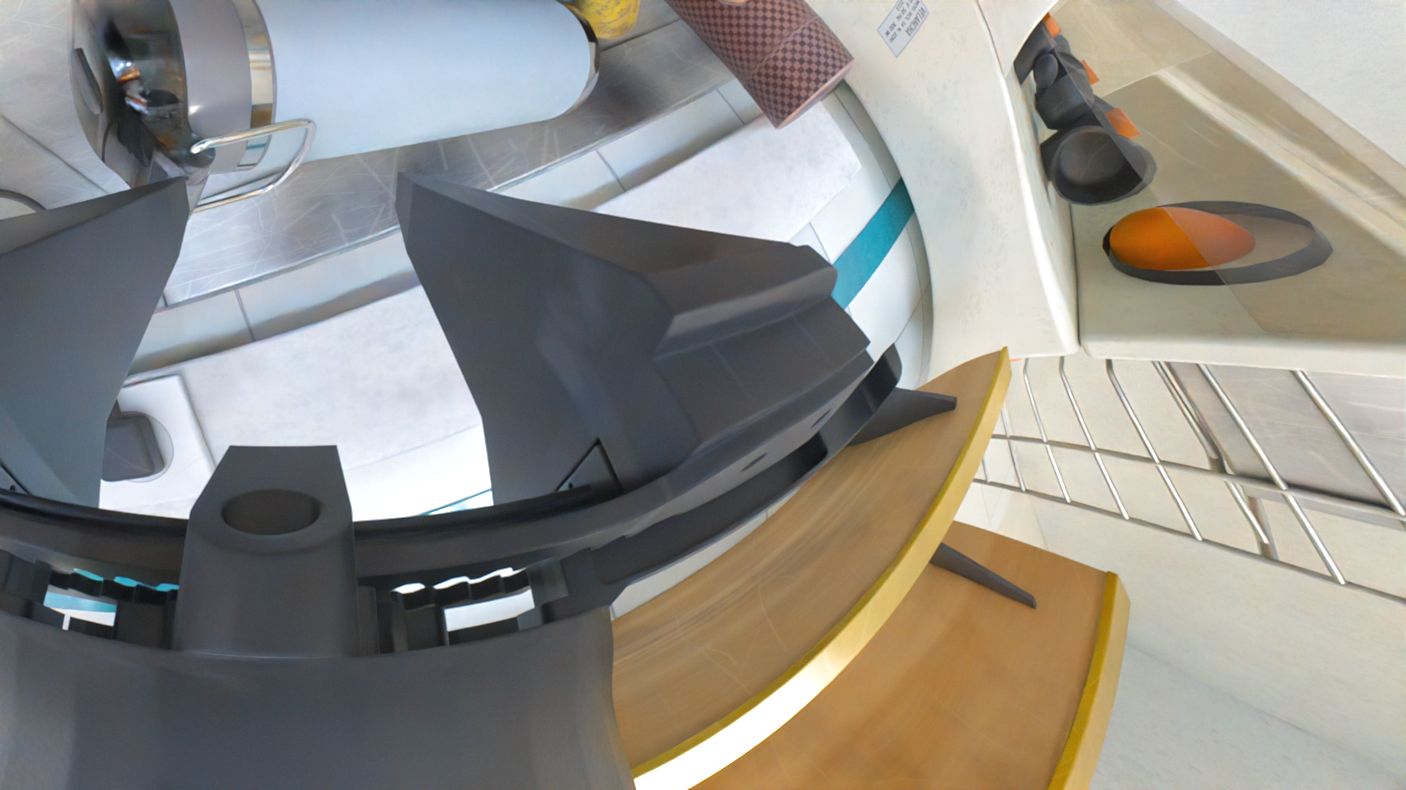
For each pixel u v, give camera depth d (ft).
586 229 0.179
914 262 0.710
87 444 0.204
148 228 0.291
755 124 0.985
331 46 0.565
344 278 1.157
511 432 0.191
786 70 0.755
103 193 1.109
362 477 0.893
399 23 0.621
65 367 0.196
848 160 0.858
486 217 0.222
